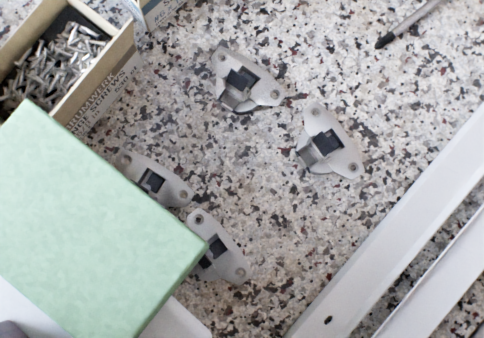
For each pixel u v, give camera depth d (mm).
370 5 463
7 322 309
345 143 437
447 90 454
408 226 432
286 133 452
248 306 437
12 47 427
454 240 426
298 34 461
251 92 443
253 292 438
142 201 295
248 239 443
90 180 297
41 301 290
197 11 465
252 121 454
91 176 297
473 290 436
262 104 442
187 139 453
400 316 427
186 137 453
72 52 438
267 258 441
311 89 456
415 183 440
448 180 437
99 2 467
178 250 292
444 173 435
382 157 449
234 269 428
